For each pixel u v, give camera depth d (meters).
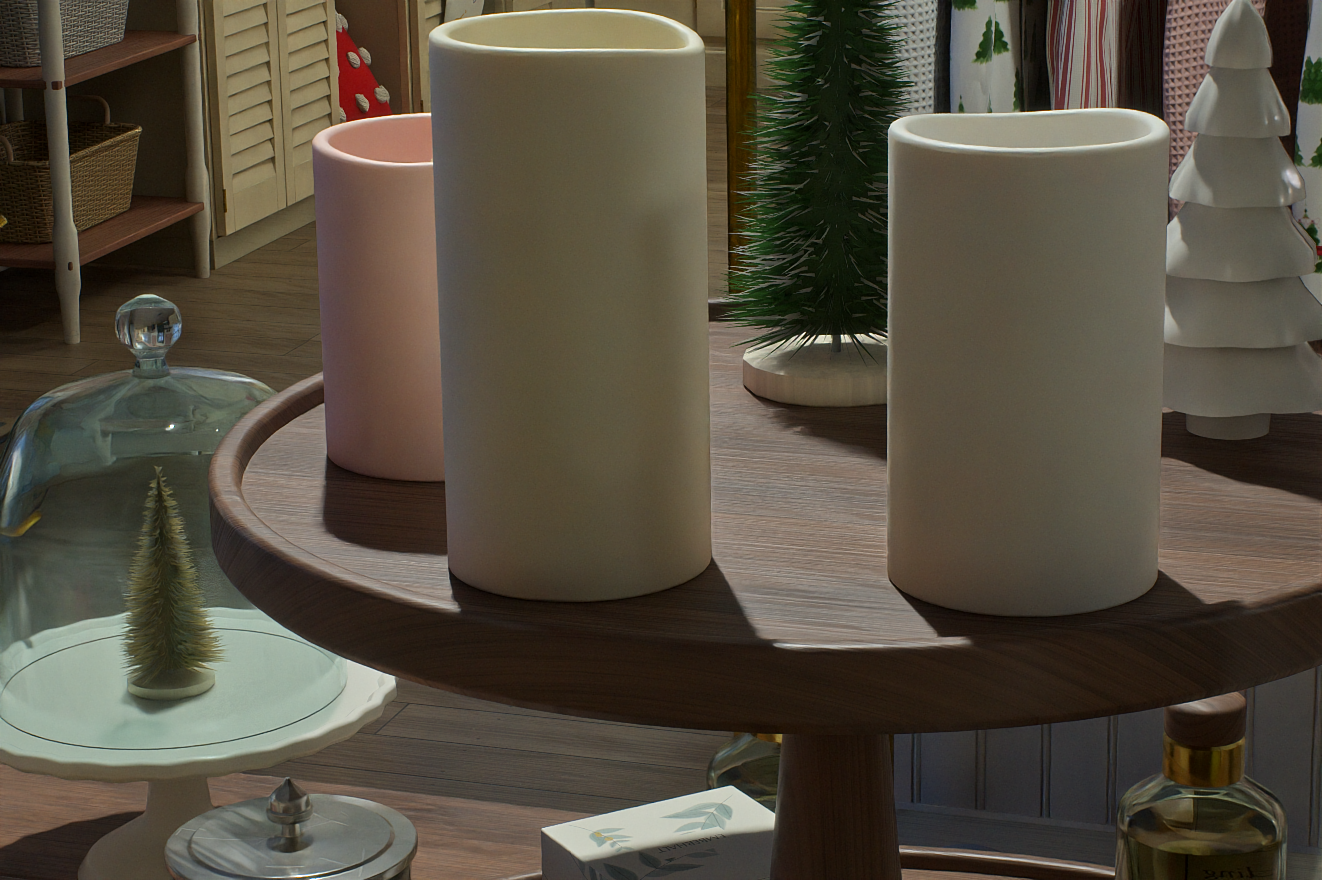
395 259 0.971
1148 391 0.858
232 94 6.185
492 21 0.895
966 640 0.823
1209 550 0.912
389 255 0.971
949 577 0.864
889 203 0.862
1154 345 0.857
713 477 0.989
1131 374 0.850
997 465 0.849
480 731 3.835
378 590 0.870
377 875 1.152
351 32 7.071
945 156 0.833
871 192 1.055
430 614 0.856
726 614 0.866
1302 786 3.102
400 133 1.027
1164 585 0.883
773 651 0.821
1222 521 0.937
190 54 6.028
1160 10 2.780
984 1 2.457
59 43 5.534
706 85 8.113
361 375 0.988
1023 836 3.122
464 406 0.877
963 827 3.146
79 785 1.630
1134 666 0.832
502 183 0.849
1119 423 0.851
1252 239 0.993
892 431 0.876
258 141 6.310
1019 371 0.840
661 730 3.828
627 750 3.768
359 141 1.018
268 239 6.433
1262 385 0.998
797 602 0.875
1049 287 0.834
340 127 1.011
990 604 0.860
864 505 0.959
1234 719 1.223
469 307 0.866
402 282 0.973
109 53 5.819
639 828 1.158
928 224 0.842
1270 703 3.089
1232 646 0.844
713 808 1.175
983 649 0.820
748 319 1.074
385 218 0.968
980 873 1.354
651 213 0.855
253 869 1.153
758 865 1.125
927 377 0.854
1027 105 2.551
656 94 0.847
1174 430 1.030
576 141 0.842
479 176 0.852
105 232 5.860
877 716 0.823
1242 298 0.997
